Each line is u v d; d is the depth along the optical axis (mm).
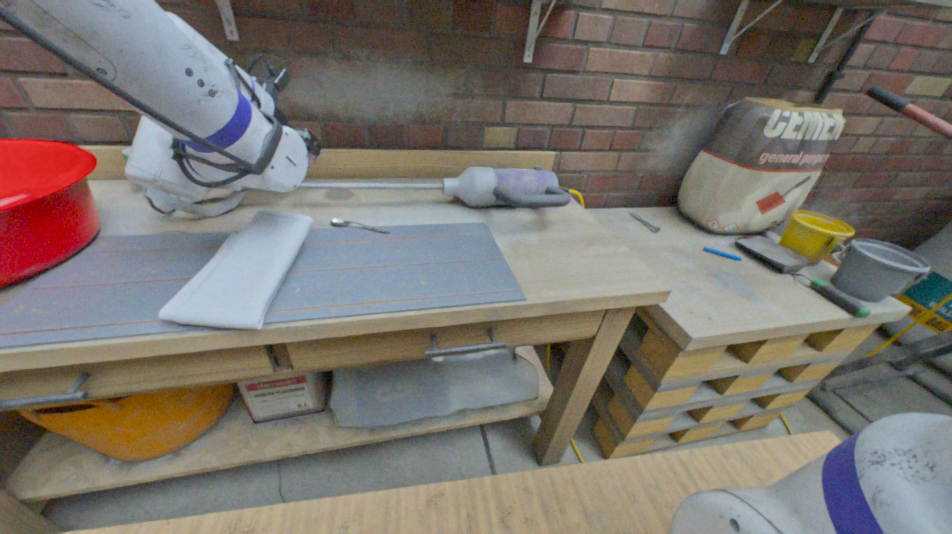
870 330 941
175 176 509
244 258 540
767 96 1159
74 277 545
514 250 723
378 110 922
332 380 1044
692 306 820
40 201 512
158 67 330
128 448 761
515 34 894
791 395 1093
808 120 931
